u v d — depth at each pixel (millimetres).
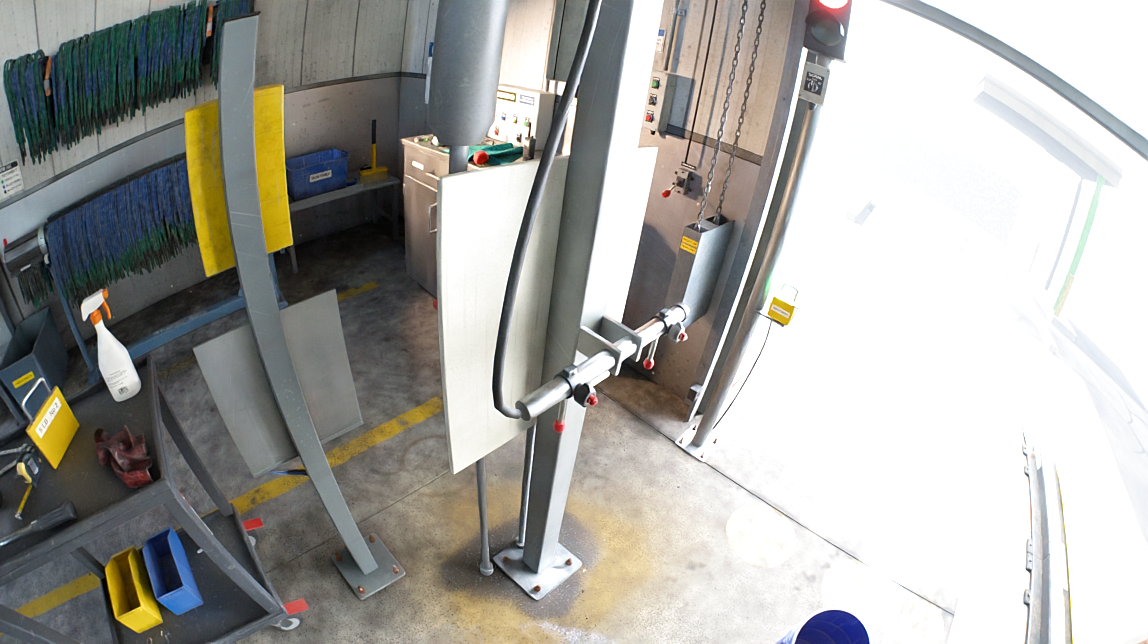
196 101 1768
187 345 1871
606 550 1479
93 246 1131
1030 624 825
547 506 1104
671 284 1663
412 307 2522
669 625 1239
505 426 909
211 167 511
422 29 2572
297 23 2051
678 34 1535
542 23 1938
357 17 2368
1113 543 982
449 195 550
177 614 650
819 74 1033
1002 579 1156
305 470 951
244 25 392
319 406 911
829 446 2015
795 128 1392
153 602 617
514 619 1208
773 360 2577
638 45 552
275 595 880
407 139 2168
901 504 1689
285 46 2089
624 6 509
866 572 1385
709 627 1232
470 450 853
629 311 2239
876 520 1618
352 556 1185
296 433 817
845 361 2674
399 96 3022
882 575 1365
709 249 1622
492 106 540
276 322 689
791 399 2296
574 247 733
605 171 642
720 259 1762
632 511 1635
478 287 670
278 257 2780
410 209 2356
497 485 1654
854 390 2424
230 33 381
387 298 2559
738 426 2086
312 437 857
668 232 1933
